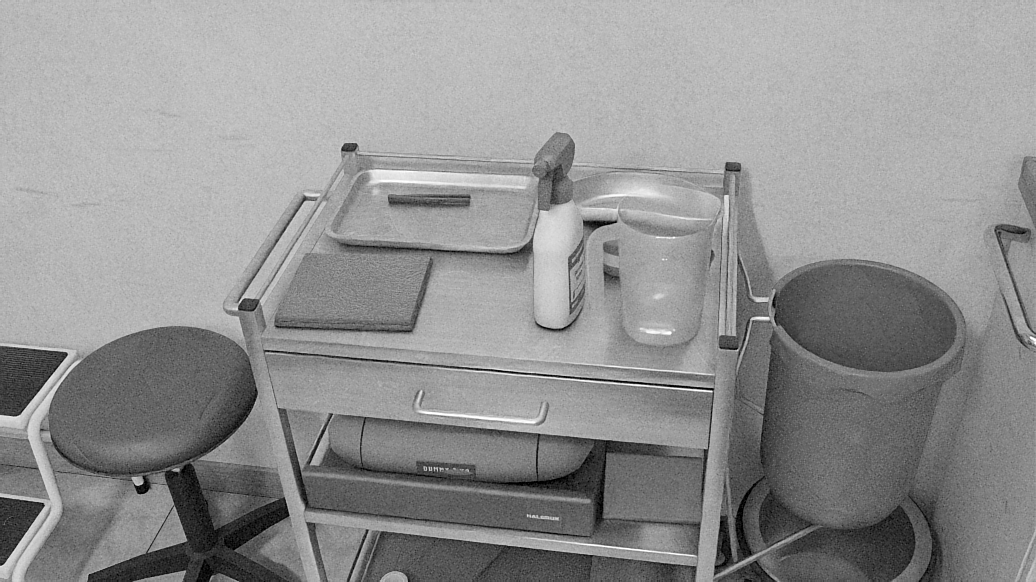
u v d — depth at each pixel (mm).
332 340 1305
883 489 1438
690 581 1779
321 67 1616
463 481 1447
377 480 1457
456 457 1445
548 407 1290
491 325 1316
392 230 1505
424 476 1459
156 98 1703
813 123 1526
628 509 1475
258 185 1772
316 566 1582
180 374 1735
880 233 1614
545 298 1276
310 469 1477
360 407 1357
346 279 1387
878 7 1408
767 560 1688
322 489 1485
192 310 1973
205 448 1655
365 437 1478
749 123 1544
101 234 1901
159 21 1617
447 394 1315
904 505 1768
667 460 1512
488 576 1793
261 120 1693
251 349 1331
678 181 1518
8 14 1657
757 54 1479
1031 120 1462
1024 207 1479
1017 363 1462
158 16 1612
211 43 1625
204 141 1737
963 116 1477
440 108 1622
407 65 1588
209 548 1958
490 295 1368
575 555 1821
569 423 1307
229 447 2190
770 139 1553
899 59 1445
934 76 1450
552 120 1600
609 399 1271
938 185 1548
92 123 1756
